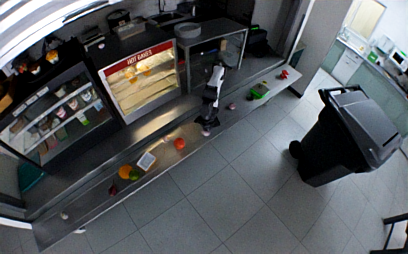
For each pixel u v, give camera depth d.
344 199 1.716
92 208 0.898
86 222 0.844
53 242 0.727
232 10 2.625
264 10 1.535
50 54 0.572
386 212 1.520
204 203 1.746
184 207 1.716
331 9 1.345
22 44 0.310
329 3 1.312
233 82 1.439
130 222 1.592
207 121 0.942
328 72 3.169
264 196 1.790
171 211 1.687
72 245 1.354
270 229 1.589
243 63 1.607
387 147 0.816
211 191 1.818
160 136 1.196
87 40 1.639
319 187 1.827
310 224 1.588
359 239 1.393
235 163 2.001
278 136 2.217
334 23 1.434
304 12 1.197
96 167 0.993
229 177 1.908
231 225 1.624
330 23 1.479
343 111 1.080
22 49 0.321
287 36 1.487
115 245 1.439
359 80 2.539
